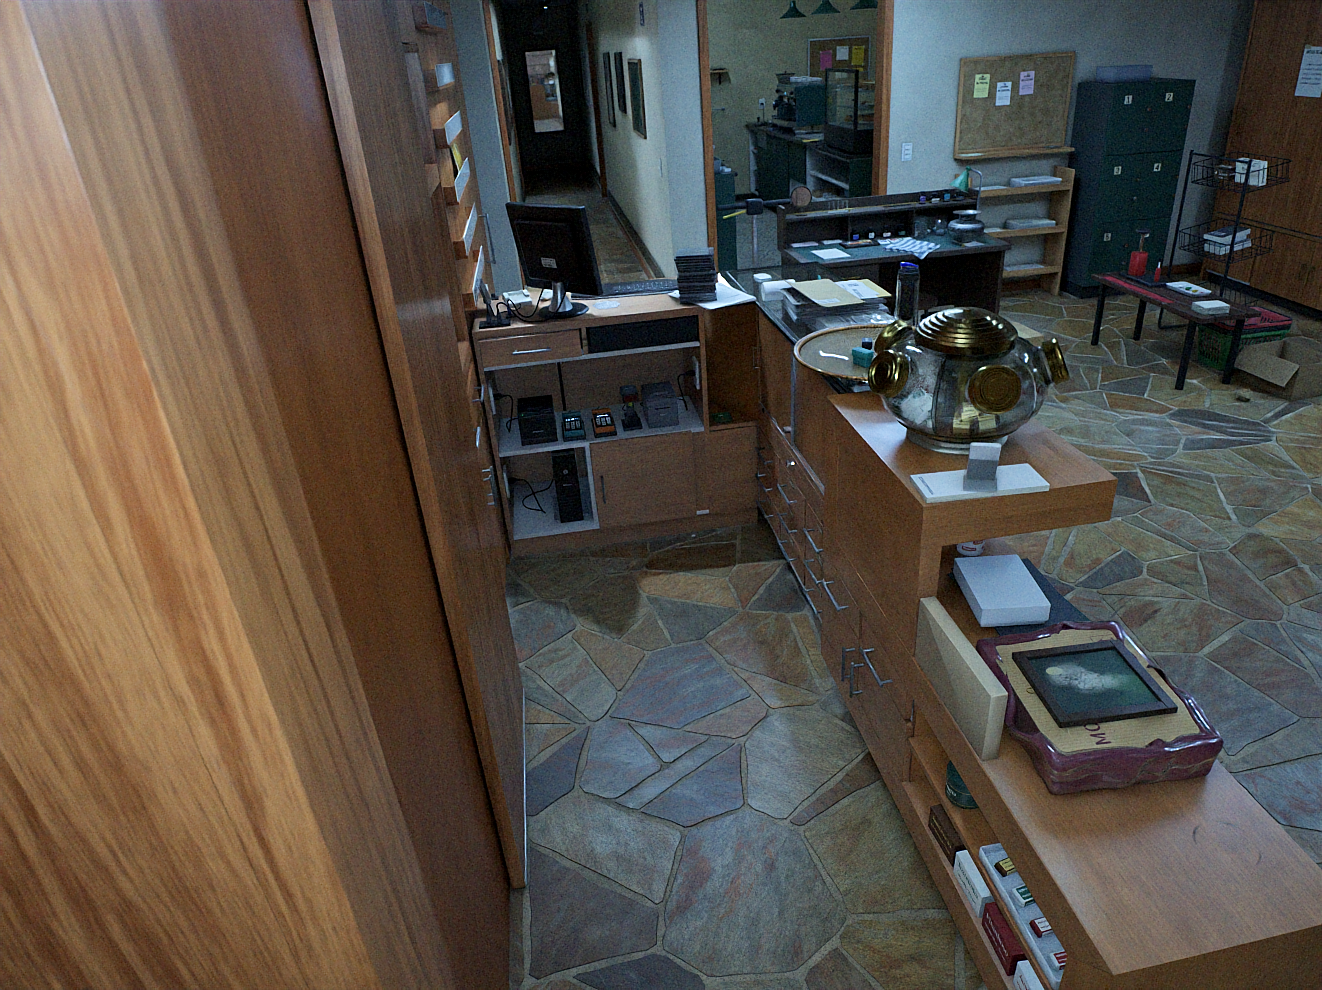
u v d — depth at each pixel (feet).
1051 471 6.173
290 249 3.394
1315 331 17.670
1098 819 5.024
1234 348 15.171
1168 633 9.453
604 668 9.625
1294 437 13.442
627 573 11.327
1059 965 4.975
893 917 6.679
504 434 11.563
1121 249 20.055
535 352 10.313
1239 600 9.873
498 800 6.612
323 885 2.641
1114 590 10.229
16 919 2.517
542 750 8.561
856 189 24.353
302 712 2.532
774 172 31.722
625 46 23.490
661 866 7.250
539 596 10.990
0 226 1.674
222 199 2.719
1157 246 20.162
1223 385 15.462
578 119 49.041
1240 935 4.304
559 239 10.032
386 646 4.115
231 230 2.767
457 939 4.773
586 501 12.268
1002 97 19.305
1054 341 6.253
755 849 7.339
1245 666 8.882
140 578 2.072
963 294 17.207
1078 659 5.806
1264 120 18.791
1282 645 9.123
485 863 6.094
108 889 2.516
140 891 2.539
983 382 5.885
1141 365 16.598
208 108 2.686
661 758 8.355
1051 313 19.809
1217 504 11.807
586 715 8.966
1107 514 6.137
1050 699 5.449
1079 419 14.580
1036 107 19.529
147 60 2.026
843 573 7.905
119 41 1.890
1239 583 10.163
